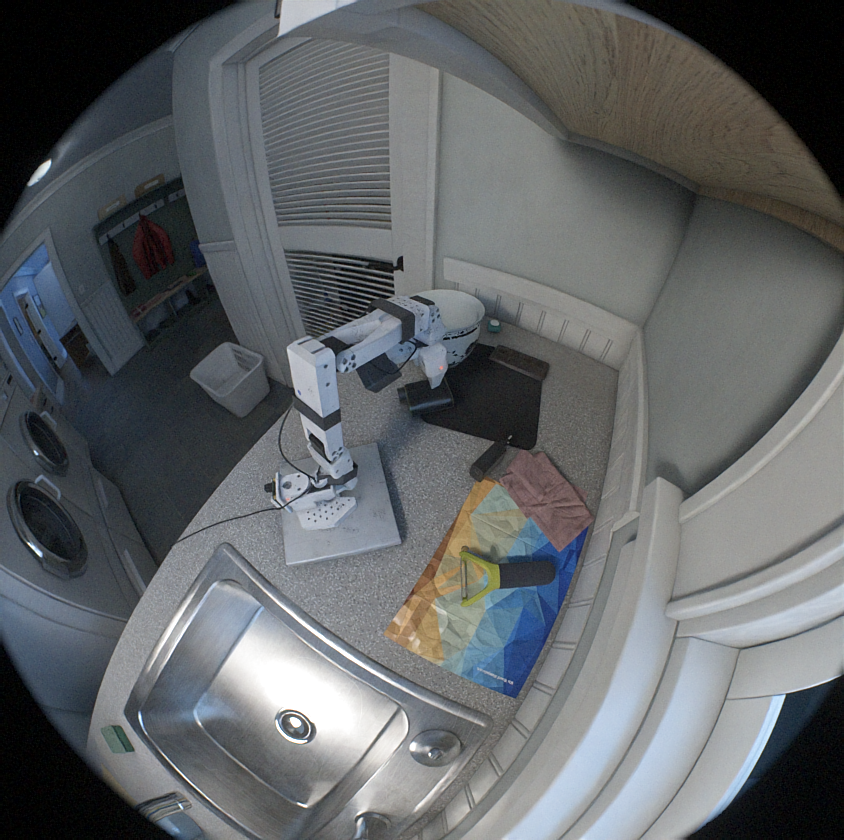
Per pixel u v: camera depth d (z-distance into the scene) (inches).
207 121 17.68
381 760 9.16
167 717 8.22
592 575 13.37
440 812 6.20
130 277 66.08
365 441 20.50
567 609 13.85
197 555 14.70
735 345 7.11
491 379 24.25
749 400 5.86
